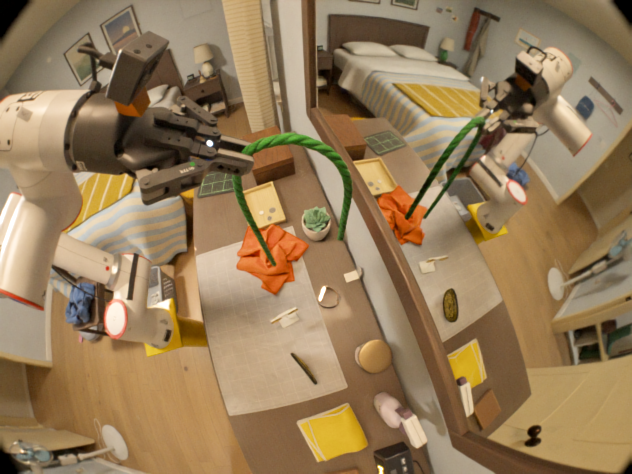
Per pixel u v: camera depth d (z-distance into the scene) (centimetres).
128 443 75.9
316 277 60.4
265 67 70.6
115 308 40.6
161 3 83.9
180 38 135.4
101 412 82.5
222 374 48.0
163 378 109.1
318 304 57.2
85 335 101.5
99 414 80.8
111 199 97.1
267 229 63.0
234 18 49.0
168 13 99.8
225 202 71.8
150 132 12.5
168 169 13.4
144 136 12.1
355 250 60.2
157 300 130.3
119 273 42.6
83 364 99.1
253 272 60.6
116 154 11.1
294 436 41.3
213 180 76.4
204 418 99.9
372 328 54.2
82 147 8.6
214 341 51.9
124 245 111.6
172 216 121.2
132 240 107.7
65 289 105.0
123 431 80.4
